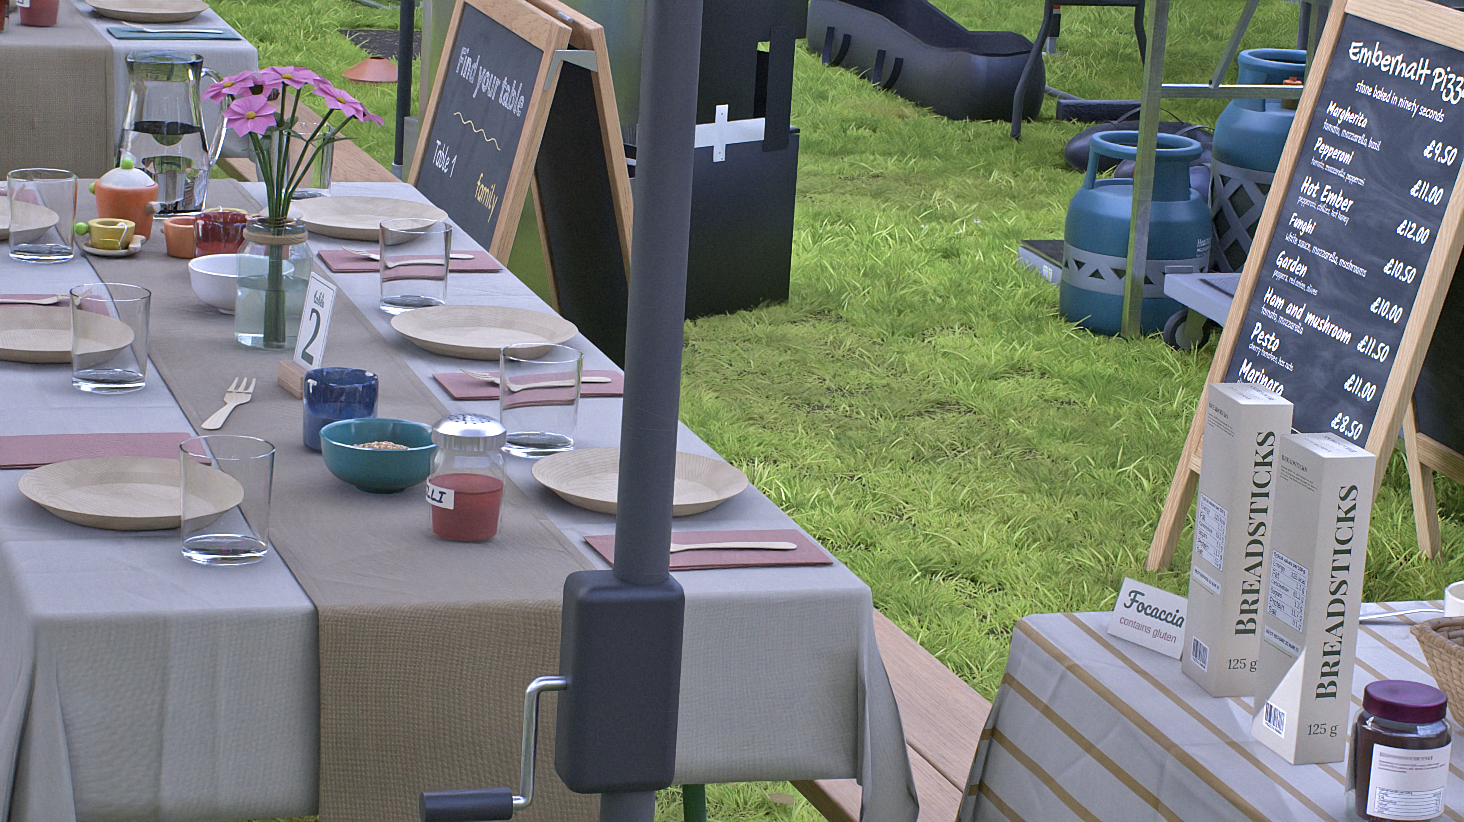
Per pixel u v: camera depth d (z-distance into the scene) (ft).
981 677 17.960
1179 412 23.071
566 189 18.320
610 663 8.290
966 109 33.568
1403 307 18.093
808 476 21.197
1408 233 18.205
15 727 9.844
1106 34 39.051
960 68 33.545
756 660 10.439
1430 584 19.780
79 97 18.988
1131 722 9.779
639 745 8.361
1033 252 27.173
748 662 10.433
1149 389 23.756
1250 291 19.503
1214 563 9.937
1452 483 21.662
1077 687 10.108
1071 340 24.762
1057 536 20.391
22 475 11.127
